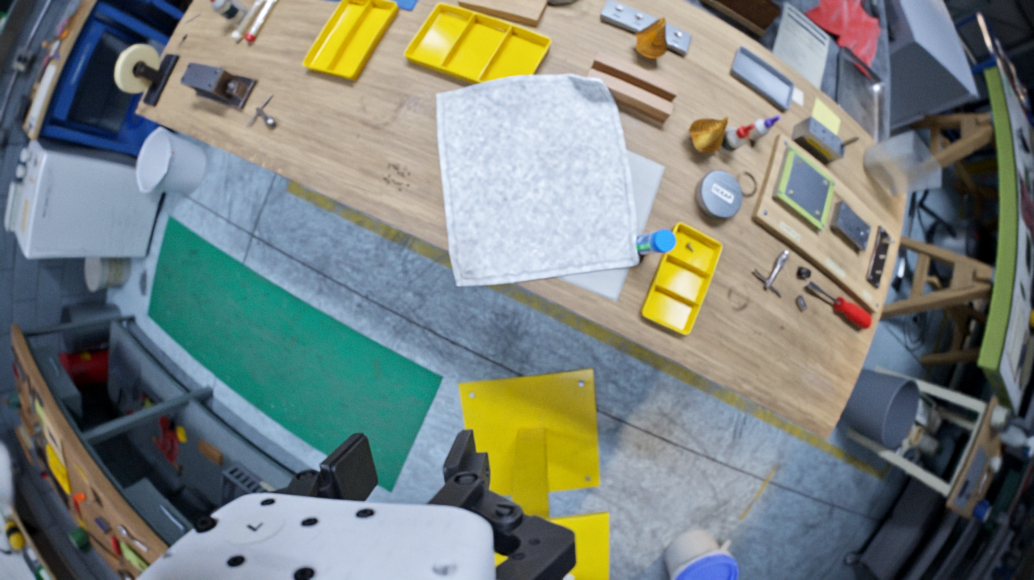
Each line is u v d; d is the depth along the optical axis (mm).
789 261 458
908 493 1091
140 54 429
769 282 455
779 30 486
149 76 478
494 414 1412
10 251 767
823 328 458
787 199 420
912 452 965
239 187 1460
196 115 530
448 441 1452
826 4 454
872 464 1265
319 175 513
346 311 1449
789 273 459
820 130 386
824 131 387
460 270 507
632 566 1429
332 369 1470
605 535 633
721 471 1357
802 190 415
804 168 411
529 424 1403
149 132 1234
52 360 839
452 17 473
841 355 457
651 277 482
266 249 1466
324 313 1453
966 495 470
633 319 489
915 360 1196
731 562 1117
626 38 455
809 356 464
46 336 1150
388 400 1456
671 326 480
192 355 1555
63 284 1235
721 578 1153
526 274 493
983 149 932
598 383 1379
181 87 530
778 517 1344
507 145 481
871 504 1275
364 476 169
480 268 498
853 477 1284
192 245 1505
